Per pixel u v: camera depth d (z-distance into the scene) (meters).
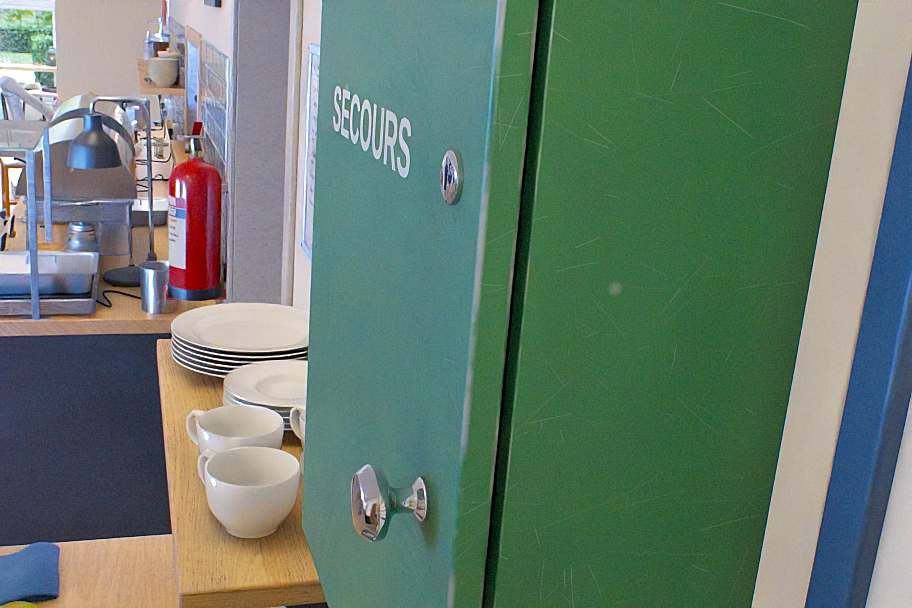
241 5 2.633
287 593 0.863
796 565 0.441
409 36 0.471
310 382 0.741
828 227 0.418
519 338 0.397
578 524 0.429
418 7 0.456
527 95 0.370
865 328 0.368
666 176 0.394
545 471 0.417
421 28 0.451
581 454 0.419
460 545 0.416
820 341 0.424
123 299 3.185
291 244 1.767
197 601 0.840
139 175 5.308
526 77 0.367
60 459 3.056
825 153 0.413
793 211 0.417
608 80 0.376
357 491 0.441
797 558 0.440
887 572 0.370
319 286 0.701
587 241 0.392
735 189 0.405
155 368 3.065
